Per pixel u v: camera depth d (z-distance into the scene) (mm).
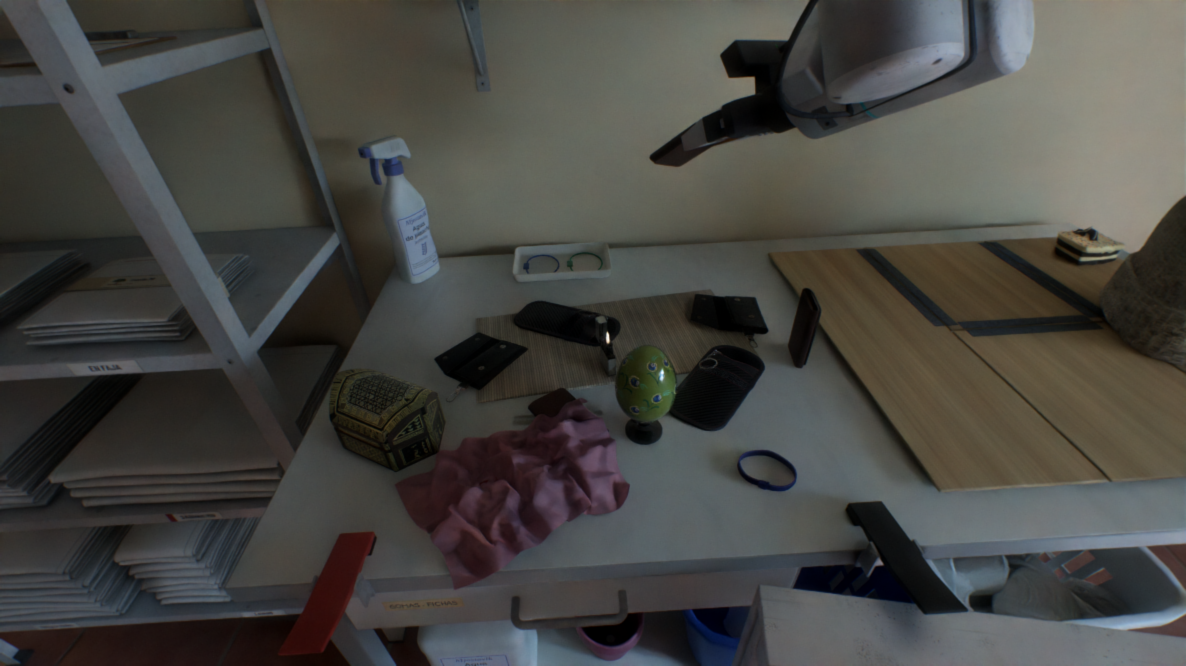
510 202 1085
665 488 613
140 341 765
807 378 759
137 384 1091
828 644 471
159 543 1082
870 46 397
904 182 1095
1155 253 756
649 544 556
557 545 559
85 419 1060
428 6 870
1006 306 864
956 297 892
